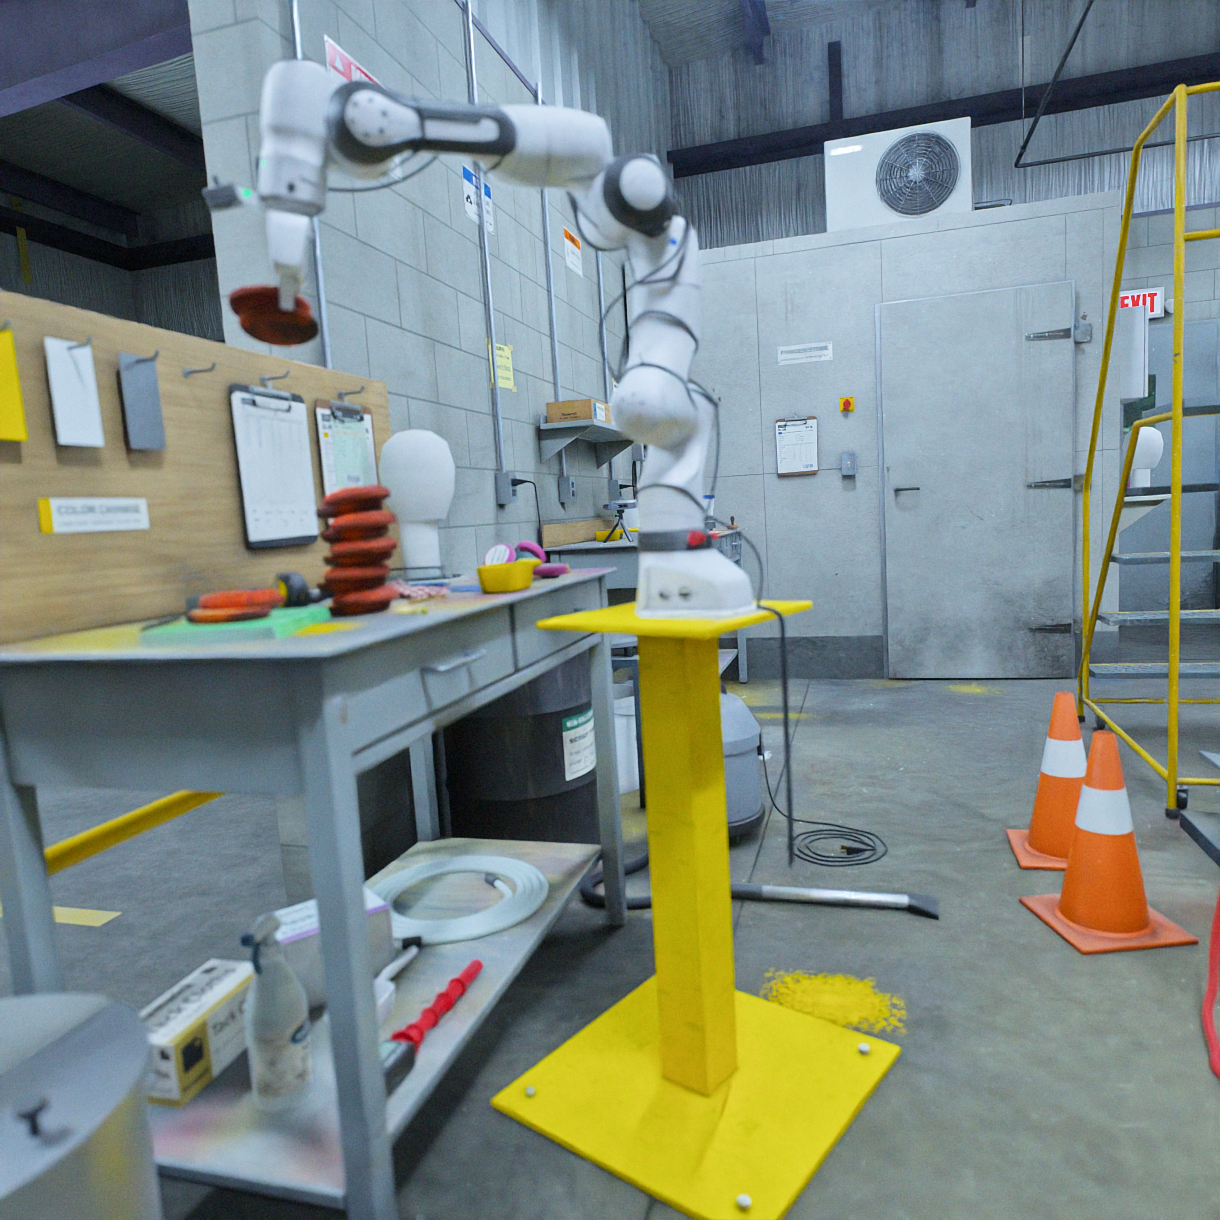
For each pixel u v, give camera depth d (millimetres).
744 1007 1769
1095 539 4550
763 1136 1405
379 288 2508
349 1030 1057
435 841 2286
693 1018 1502
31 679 1135
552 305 3856
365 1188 1081
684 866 1472
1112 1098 1462
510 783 2457
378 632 1105
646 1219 1274
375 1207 1081
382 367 2512
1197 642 5434
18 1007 962
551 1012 1817
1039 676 4659
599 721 2106
